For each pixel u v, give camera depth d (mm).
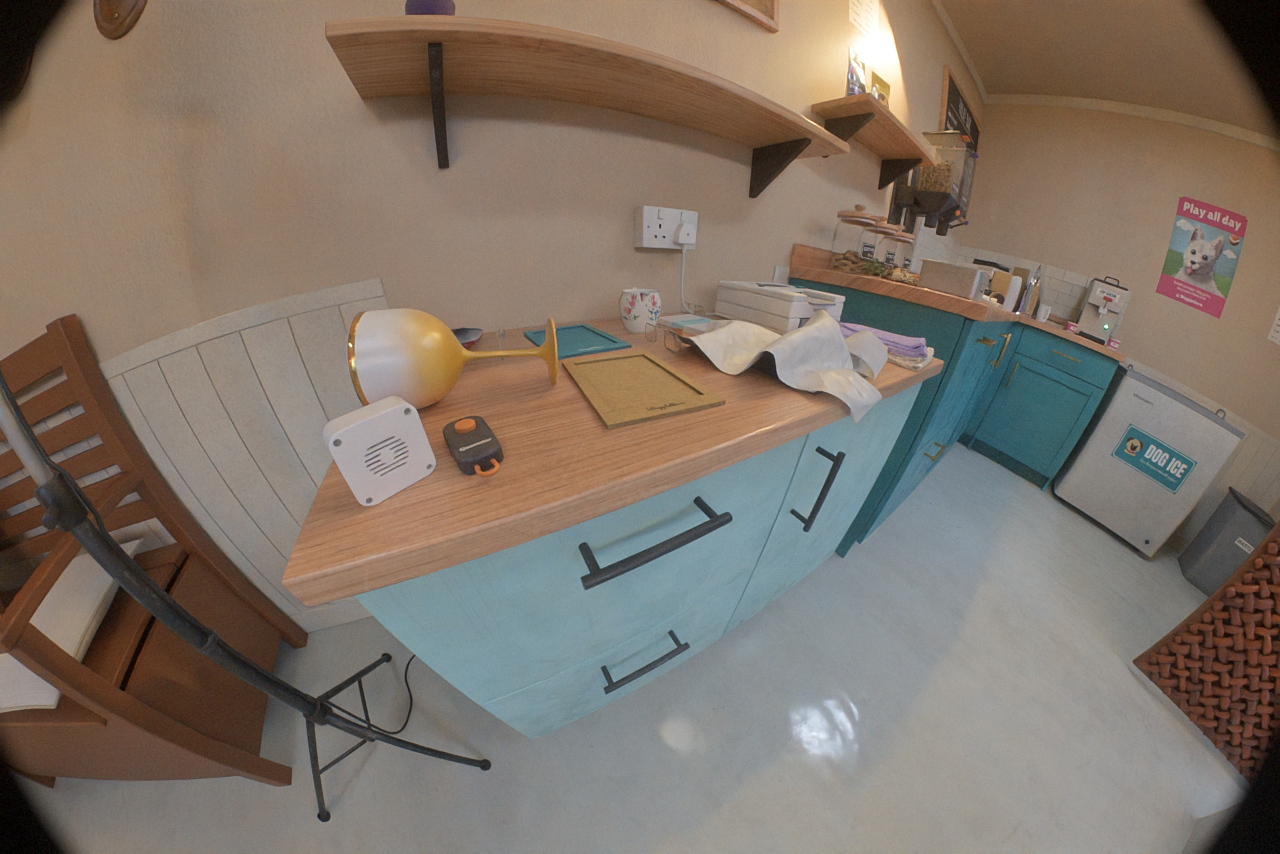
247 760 266
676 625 488
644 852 367
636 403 312
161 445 315
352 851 266
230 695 321
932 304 580
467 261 516
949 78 799
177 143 162
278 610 570
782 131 520
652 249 677
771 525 468
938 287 599
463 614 236
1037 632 595
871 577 902
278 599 573
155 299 238
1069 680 429
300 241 356
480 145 427
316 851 235
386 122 337
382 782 406
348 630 696
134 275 198
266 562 525
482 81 339
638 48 307
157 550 328
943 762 409
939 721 493
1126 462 732
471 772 471
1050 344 1029
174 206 204
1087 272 931
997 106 984
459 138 405
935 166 768
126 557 123
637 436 262
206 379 341
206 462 383
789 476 412
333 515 169
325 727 465
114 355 211
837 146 538
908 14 562
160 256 220
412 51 229
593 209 575
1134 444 690
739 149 640
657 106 467
